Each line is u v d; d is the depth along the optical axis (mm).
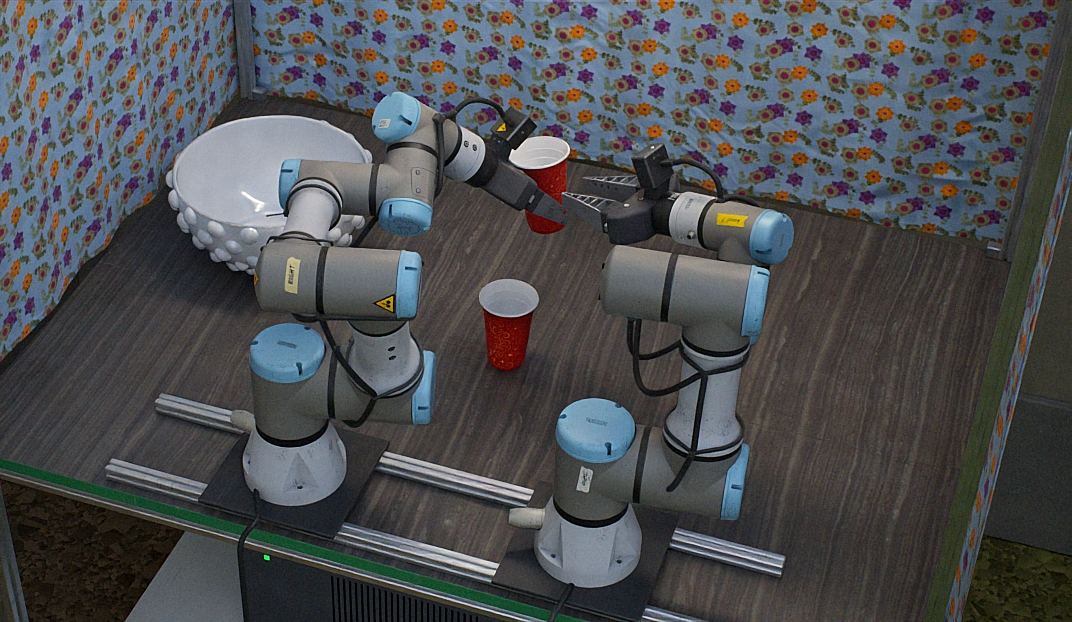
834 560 2207
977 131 2618
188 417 2374
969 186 2677
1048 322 3186
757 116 2717
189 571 3082
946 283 2643
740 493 2017
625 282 1917
